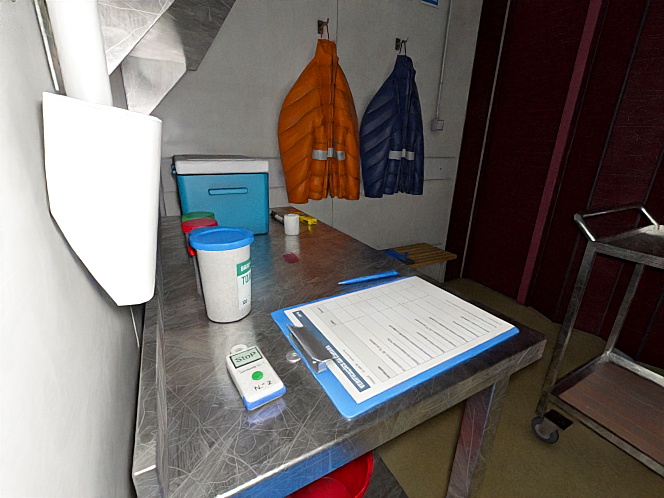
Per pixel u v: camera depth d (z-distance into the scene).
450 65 2.056
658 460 0.953
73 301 0.202
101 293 0.276
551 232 2.115
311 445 0.281
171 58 0.824
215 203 0.820
